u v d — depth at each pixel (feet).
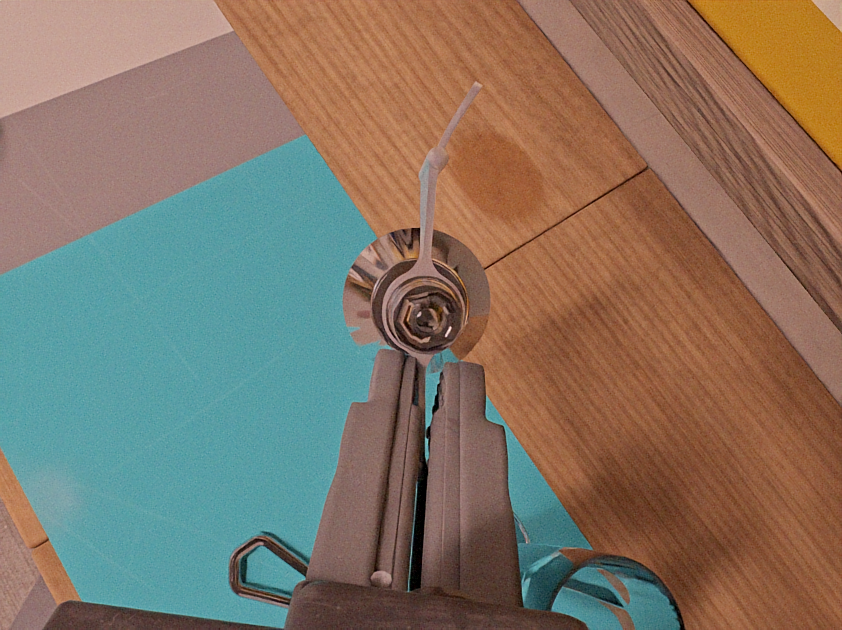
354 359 1.165
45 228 1.127
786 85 0.496
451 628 0.173
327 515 0.319
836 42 0.447
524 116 1.436
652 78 0.556
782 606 1.180
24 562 3.292
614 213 1.398
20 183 1.145
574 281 1.320
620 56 0.575
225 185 1.226
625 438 1.227
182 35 1.317
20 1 1.266
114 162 1.195
